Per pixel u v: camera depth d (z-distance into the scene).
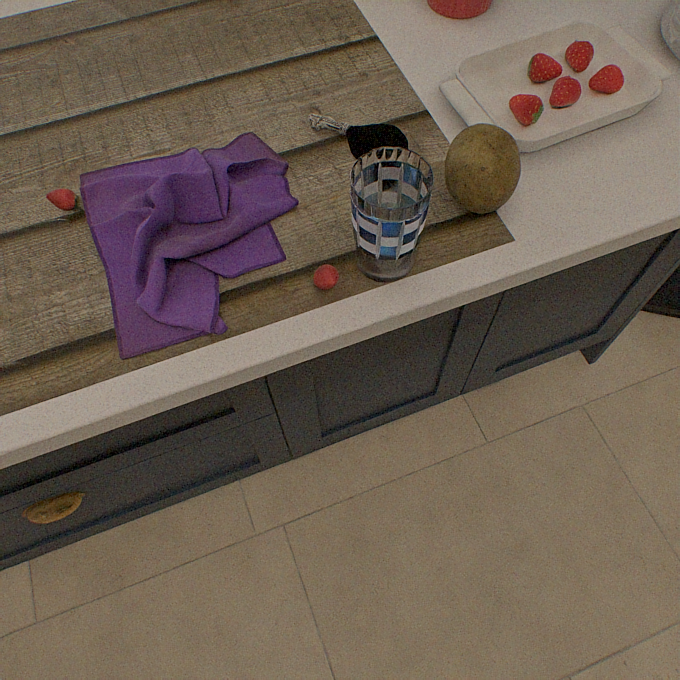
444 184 0.597
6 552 1.088
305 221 0.577
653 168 0.602
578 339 1.281
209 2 0.755
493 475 1.363
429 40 0.710
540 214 0.576
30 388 0.496
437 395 1.235
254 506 1.340
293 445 1.159
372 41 0.710
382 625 1.217
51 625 1.230
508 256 0.553
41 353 0.512
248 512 1.336
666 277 1.142
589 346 1.463
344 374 0.973
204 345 0.512
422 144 0.625
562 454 1.384
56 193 0.569
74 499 0.946
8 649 1.210
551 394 1.458
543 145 0.604
